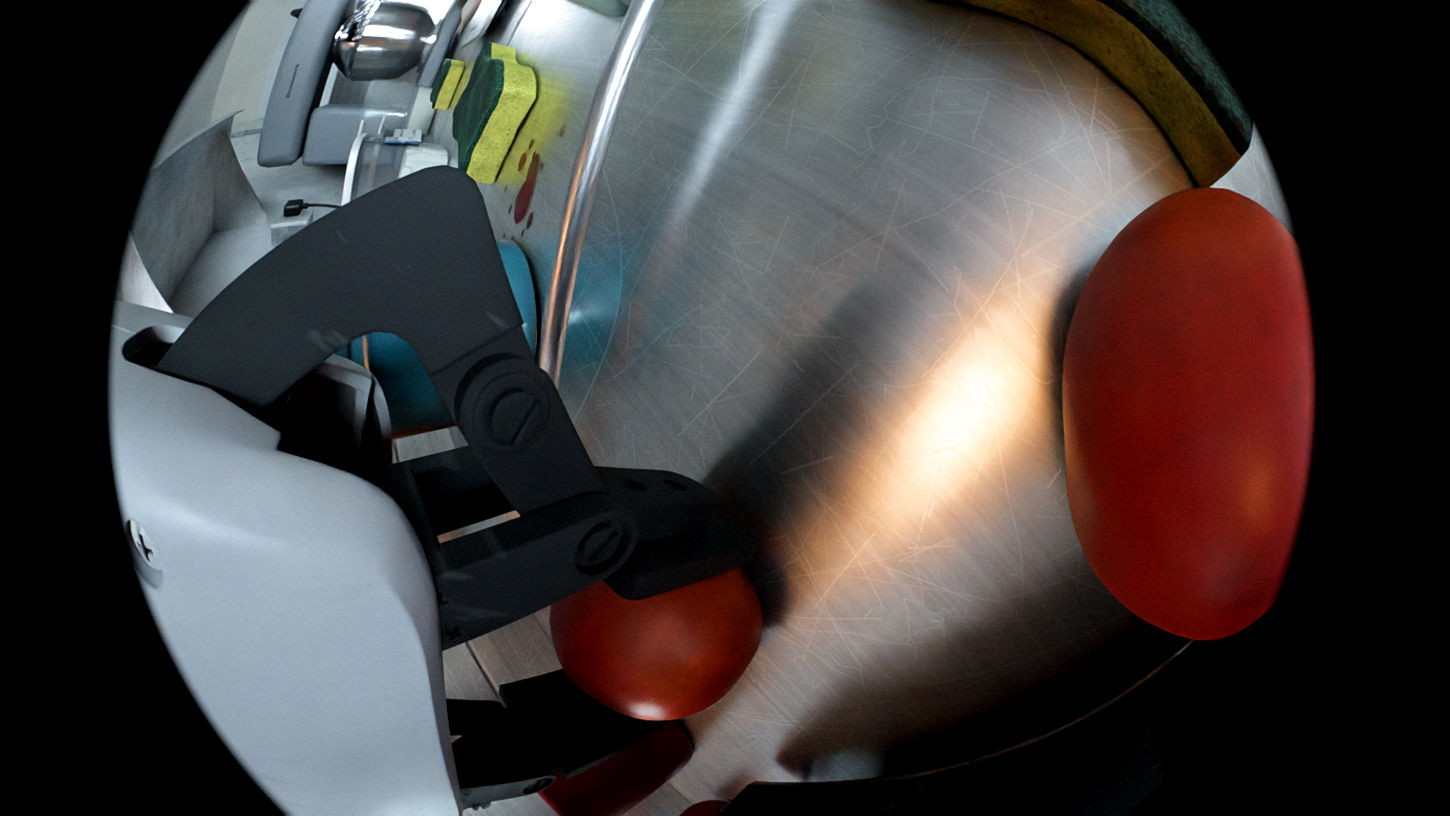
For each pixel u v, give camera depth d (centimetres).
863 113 6.1
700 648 6.6
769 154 7.6
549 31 14.1
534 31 15.5
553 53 13.7
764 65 7.2
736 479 9.5
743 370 8.9
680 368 10.2
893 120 5.7
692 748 13.5
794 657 8.9
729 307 9.0
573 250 9.8
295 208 30.3
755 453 9.0
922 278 6.1
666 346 10.5
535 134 14.8
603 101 7.7
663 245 10.1
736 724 11.0
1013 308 5.1
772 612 9.3
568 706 7.2
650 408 11.2
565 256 9.8
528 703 6.7
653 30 9.2
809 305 7.7
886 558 7.1
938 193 5.6
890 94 5.6
